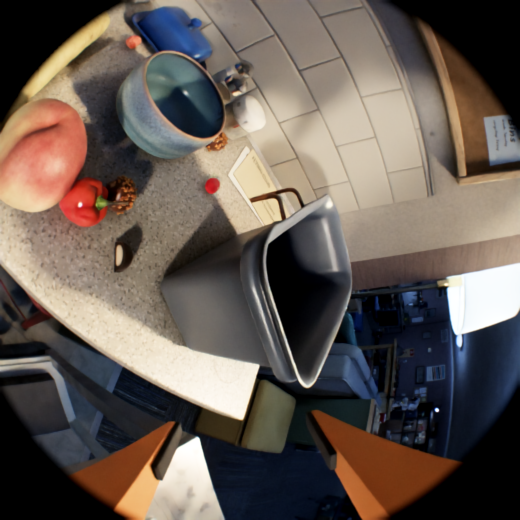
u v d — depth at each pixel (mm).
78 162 131
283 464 2003
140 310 229
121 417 322
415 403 3225
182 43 252
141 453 53
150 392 1114
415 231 503
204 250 318
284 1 233
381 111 338
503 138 255
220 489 1285
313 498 2506
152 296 244
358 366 1422
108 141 211
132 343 214
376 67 283
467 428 2586
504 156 278
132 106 181
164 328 249
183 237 291
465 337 3967
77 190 150
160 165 271
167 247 269
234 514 1293
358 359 1349
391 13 201
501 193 341
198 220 315
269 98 379
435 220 463
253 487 1568
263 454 1776
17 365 505
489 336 2419
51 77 127
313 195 510
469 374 3295
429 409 4711
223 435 1136
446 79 239
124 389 996
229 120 358
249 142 448
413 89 291
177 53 204
